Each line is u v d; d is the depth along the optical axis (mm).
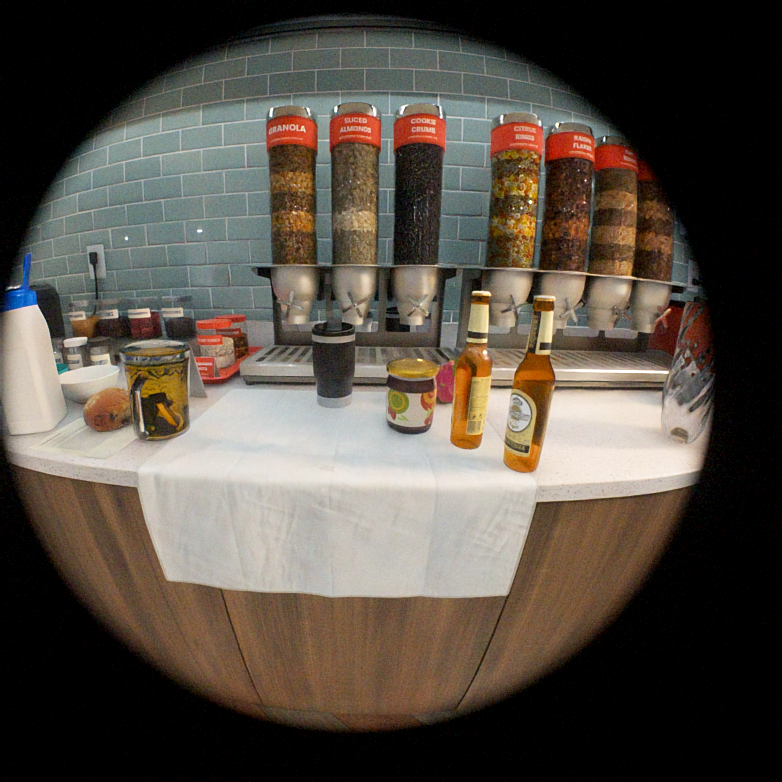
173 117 911
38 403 465
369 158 690
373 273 768
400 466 420
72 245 1044
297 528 406
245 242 1031
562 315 747
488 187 950
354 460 435
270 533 409
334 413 586
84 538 489
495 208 733
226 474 395
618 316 743
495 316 807
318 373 591
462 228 992
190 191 985
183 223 1017
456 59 832
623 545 446
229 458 435
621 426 524
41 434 472
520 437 386
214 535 411
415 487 383
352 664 554
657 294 730
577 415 576
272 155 710
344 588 434
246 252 1040
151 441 475
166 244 1040
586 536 440
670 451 429
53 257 1059
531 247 736
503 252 737
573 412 590
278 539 413
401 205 731
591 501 420
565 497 384
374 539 406
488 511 387
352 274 750
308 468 413
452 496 382
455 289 1050
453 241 1006
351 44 832
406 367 491
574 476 390
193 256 1049
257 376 724
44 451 422
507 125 649
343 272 754
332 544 408
